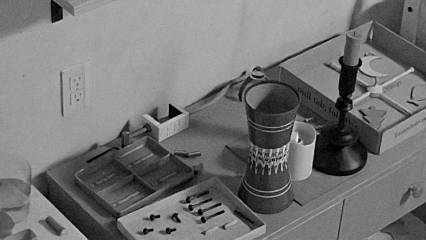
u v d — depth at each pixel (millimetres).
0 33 2020
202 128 2402
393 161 2346
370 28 2681
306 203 2225
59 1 1865
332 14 2682
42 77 2150
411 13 2635
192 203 2206
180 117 2364
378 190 2355
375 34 2683
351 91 2221
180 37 2359
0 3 1983
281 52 2624
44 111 2201
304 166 2256
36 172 2276
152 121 2345
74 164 2285
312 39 2681
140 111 2397
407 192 2452
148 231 2127
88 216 2176
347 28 2755
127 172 2260
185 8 2322
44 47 2112
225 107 2465
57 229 2102
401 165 2362
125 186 2235
